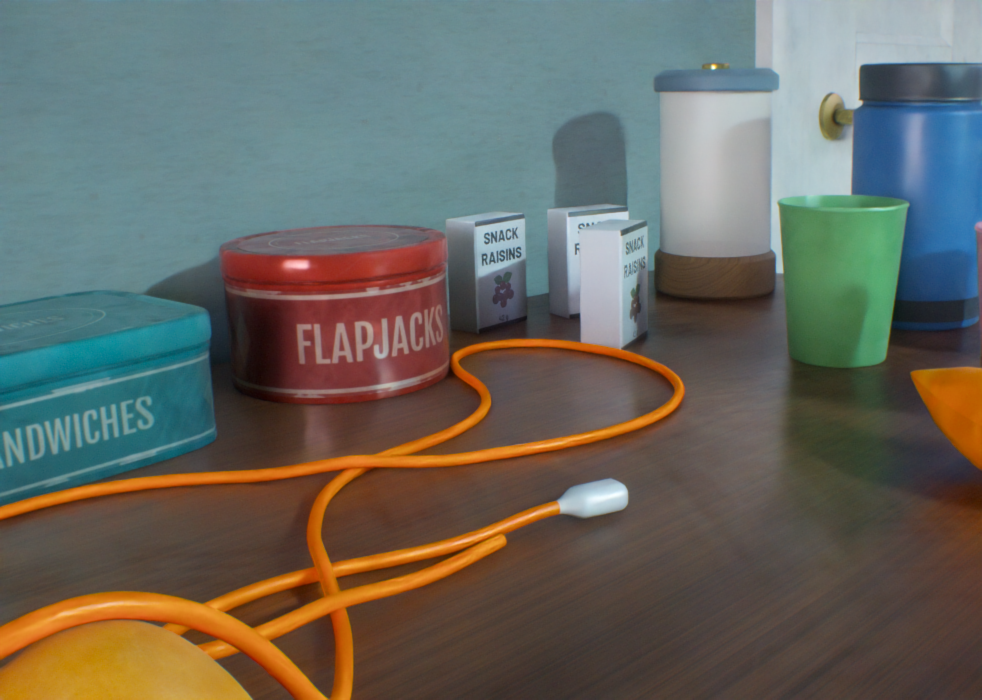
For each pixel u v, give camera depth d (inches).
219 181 26.54
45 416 17.47
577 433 20.06
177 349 19.20
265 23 26.75
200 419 19.78
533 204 34.12
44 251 23.81
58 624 7.46
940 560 14.19
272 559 15.04
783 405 21.32
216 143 26.33
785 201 24.86
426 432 20.41
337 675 11.55
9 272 23.33
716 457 18.52
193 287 26.48
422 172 30.88
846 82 46.39
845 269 23.14
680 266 31.86
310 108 28.03
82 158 24.09
